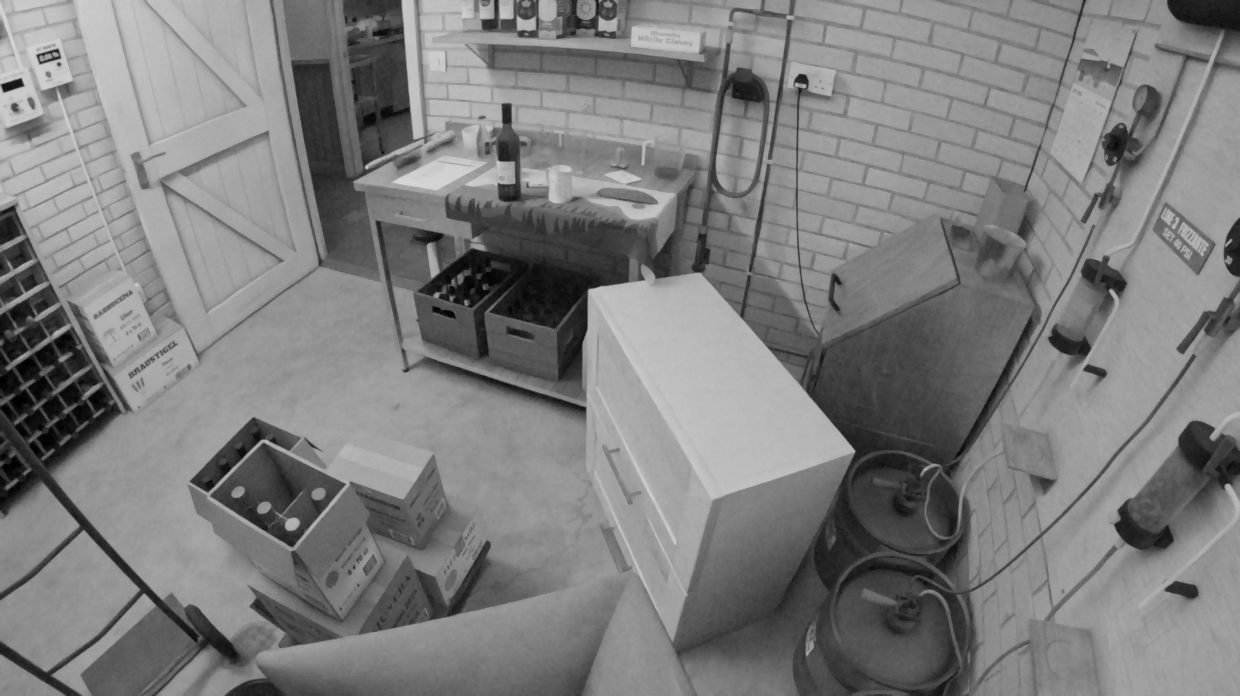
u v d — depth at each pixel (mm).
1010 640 1027
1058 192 1345
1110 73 1054
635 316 1508
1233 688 423
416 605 1343
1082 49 1234
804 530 1296
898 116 1665
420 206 1846
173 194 2101
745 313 2319
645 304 1556
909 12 1464
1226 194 628
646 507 1449
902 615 1197
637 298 1578
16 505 1599
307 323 2697
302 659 767
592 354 1684
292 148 2684
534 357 2166
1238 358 567
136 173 1875
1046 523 1024
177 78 1930
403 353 2380
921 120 1641
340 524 1025
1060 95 1378
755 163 1952
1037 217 1483
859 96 1681
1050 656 718
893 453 1692
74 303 1787
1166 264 780
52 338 1680
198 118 2103
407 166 1994
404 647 814
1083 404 1001
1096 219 1021
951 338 1481
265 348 2519
